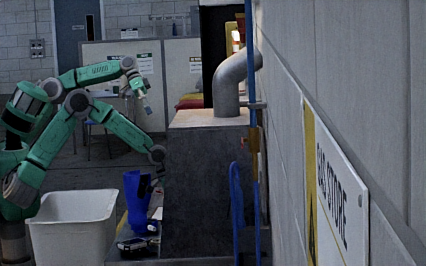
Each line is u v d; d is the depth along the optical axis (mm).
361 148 450
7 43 13647
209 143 2688
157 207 3474
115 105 10529
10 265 2917
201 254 2756
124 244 2826
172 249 2756
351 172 470
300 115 948
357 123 463
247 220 2731
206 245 2750
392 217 367
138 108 10528
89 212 5118
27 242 6107
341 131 544
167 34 13553
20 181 2613
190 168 2705
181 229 2742
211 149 2692
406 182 328
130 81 3141
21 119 2836
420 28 284
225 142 2686
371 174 417
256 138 2424
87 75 3185
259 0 2873
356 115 466
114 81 10475
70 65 13686
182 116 2943
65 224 4367
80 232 4379
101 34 13581
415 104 299
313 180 755
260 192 3672
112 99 10517
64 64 13686
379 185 392
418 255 310
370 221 426
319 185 692
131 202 3064
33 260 5647
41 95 2843
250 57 2386
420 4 281
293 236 1237
